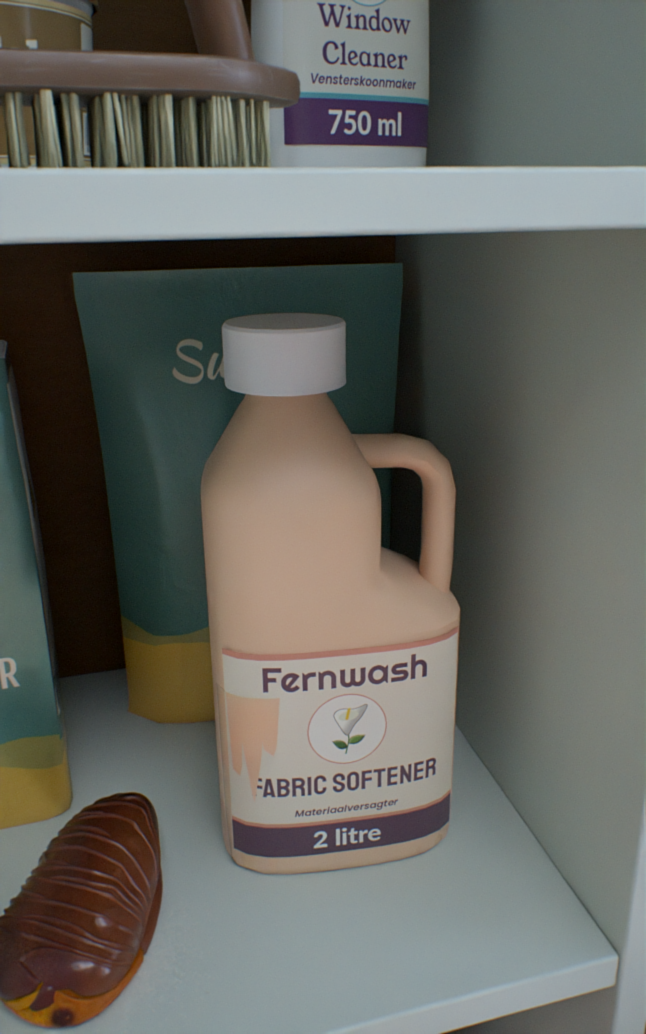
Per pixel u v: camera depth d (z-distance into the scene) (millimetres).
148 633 565
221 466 397
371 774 439
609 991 421
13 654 460
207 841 482
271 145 426
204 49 294
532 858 467
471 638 548
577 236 384
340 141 427
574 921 426
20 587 450
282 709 418
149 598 556
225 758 440
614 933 411
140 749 564
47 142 265
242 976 398
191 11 292
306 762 430
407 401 622
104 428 535
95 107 285
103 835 432
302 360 377
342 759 433
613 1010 419
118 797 460
